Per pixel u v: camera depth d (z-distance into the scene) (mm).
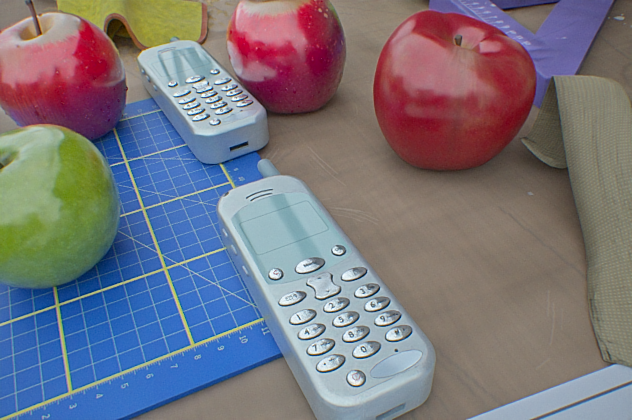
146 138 362
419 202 306
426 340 207
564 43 405
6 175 227
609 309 238
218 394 225
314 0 344
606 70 404
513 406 213
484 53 292
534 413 211
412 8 506
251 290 249
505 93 276
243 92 352
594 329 236
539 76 362
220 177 326
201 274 270
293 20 332
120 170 337
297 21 333
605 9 450
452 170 326
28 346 243
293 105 362
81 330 248
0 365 237
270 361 235
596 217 261
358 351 203
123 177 331
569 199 302
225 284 264
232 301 256
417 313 250
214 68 378
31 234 227
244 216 264
